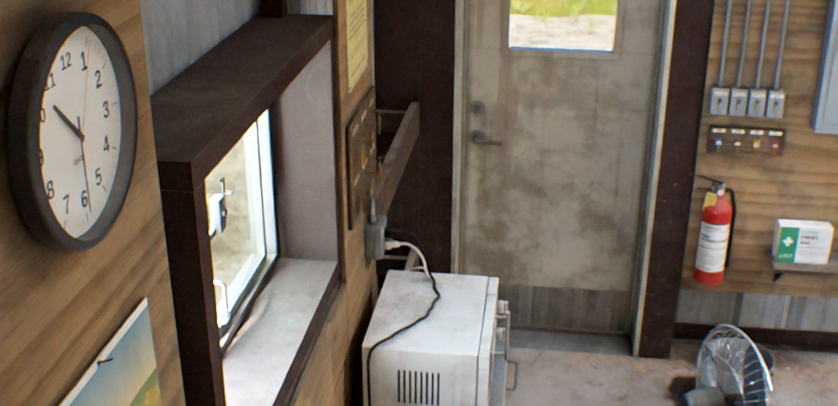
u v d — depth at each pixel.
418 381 2.633
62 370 1.035
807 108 3.891
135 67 1.186
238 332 2.242
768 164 4.011
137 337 1.219
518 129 4.330
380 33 4.060
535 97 4.258
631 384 4.287
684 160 4.080
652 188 4.152
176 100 1.718
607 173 4.349
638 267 4.480
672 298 4.347
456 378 2.611
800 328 4.530
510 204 4.481
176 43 1.865
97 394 1.108
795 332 4.536
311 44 2.147
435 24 4.008
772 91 3.834
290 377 2.120
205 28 2.036
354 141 2.563
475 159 4.418
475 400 2.632
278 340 2.210
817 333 4.521
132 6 1.166
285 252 2.591
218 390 1.619
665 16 3.967
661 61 4.034
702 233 4.047
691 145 4.049
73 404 1.048
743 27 3.802
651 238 4.260
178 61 1.881
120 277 1.176
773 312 4.518
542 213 4.475
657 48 4.075
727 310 4.574
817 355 4.482
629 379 4.324
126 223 1.186
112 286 1.154
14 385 0.934
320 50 2.350
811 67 3.822
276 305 2.360
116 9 1.121
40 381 0.987
